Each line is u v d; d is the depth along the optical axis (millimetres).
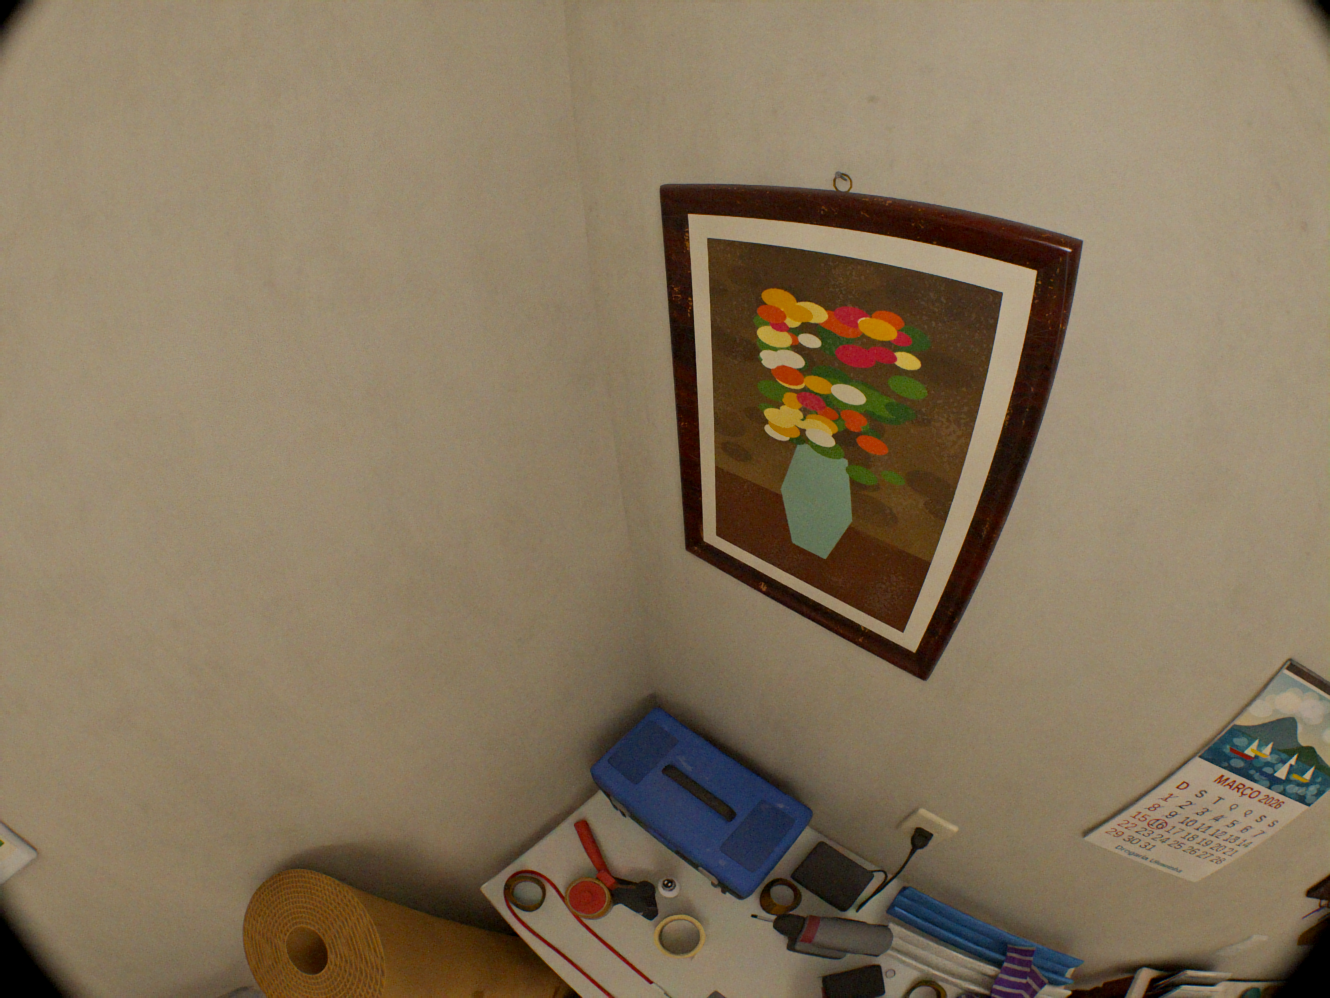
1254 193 110
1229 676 216
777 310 417
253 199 274
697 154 399
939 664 478
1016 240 245
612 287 564
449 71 347
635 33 360
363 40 272
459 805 727
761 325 437
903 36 230
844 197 316
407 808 631
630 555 843
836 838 871
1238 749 199
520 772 829
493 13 340
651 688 1088
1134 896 327
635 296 546
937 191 283
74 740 195
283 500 390
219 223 260
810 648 626
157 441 274
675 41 342
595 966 640
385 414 450
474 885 851
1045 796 425
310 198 314
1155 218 179
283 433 373
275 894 378
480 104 387
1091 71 158
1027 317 272
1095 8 126
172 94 168
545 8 373
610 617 865
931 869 678
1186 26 82
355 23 256
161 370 262
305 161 294
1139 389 237
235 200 262
